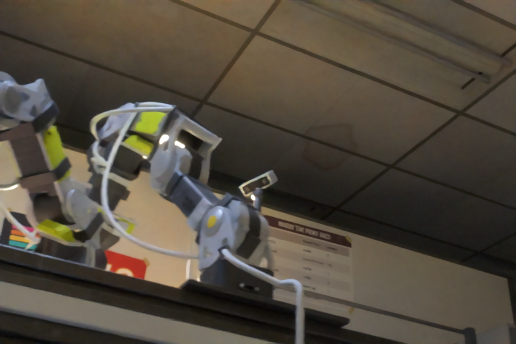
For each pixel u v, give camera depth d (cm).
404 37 329.0
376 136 391.6
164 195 107.4
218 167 427.2
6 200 240.3
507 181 423.8
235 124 388.5
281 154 411.5
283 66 345.6
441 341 300.0
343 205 458.7
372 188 438.7
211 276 85.8
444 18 326.6
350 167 419.6
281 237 286.6
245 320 77.7
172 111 108.9
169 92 367.4
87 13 321.3
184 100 372.5
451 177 423.2
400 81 353.3
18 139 101.4
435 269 318.0
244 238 89.4
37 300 65.9
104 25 327.4
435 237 490.1
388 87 355.1
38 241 108.9
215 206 92.6
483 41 338.2
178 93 367.2
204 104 374.6
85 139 409.0
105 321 68.1
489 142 390.6
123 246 252.4
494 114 369.0
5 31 334.4
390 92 358.3
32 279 67.8
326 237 297.5
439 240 493.0
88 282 70.9
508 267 549.0
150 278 251.4
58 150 103.4
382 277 301.5
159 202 267.8
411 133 387.5
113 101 376.5
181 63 347.5
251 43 332.8
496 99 358.4
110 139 125.8
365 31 326.2
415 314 300.3
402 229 482.0
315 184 438.2
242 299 76.9
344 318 81.3
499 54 345.2
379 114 374.4
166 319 71.2
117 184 121.1
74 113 387.6
